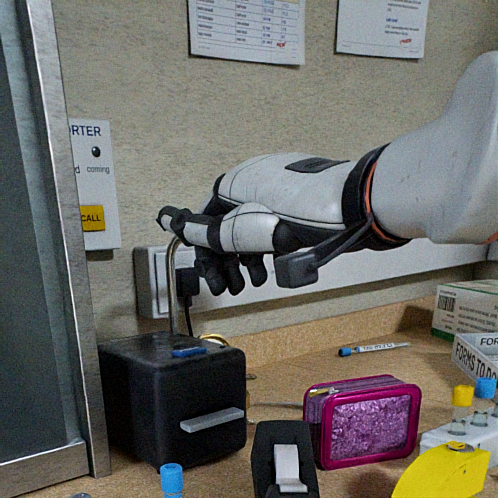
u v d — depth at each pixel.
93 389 0.542
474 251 1.187
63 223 0.482
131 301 0.821
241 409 0.591
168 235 0.825
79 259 0.498
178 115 0.784
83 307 0.513
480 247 1.194
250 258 0.567
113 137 0.741
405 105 1.023
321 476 0.557
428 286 1.219
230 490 0.538
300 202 0.401
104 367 0.616
